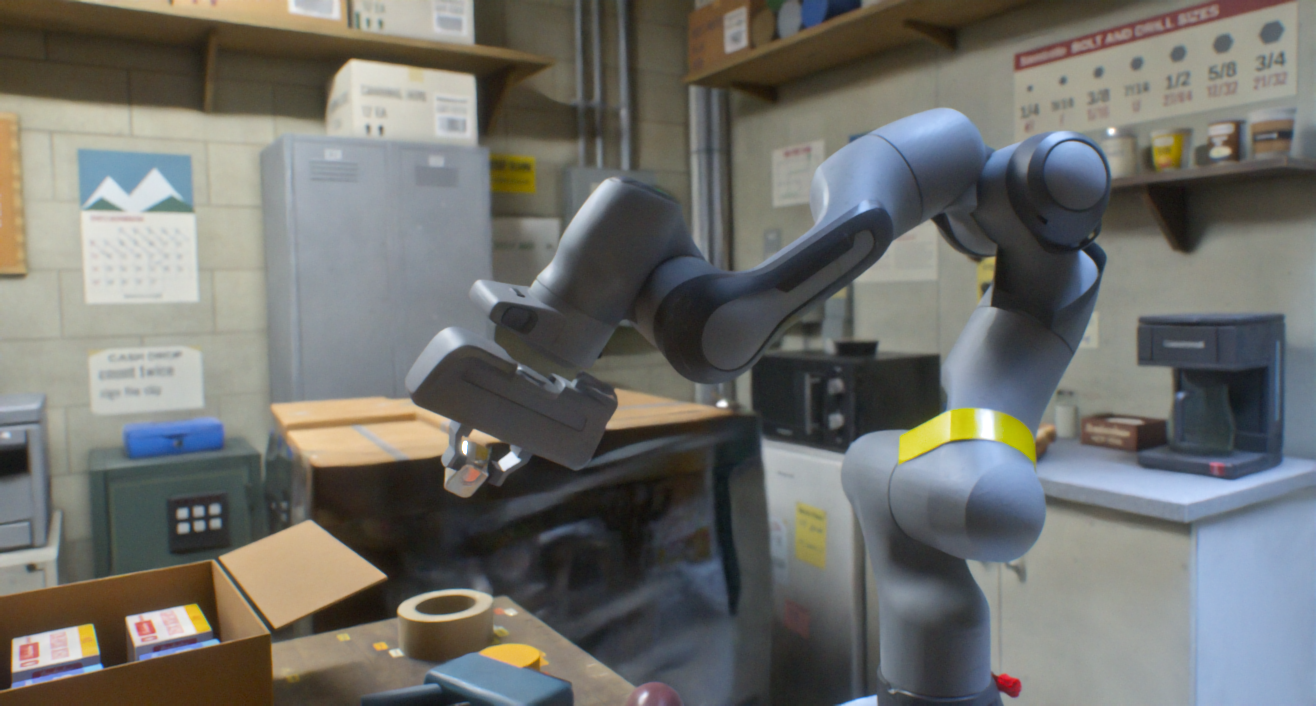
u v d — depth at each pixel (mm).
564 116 3547
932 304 2945
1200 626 1726
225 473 2575
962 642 891
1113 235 2415
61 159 2672
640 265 826
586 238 813
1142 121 2334
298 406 2331
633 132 3717
